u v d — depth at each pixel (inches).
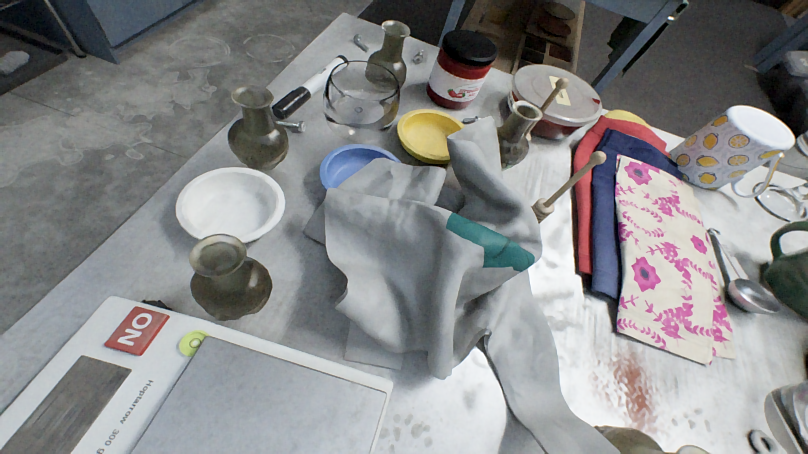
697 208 17.83
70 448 7.62
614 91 90.98
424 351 11.62
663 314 13.87
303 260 12.49
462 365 11.62
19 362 9.46
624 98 90.09
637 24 57.87
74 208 47.53
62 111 55.31
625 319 13.36
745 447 12.04
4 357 9.46
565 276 14.30
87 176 50.32
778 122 17.65
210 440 7.64
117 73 61.58
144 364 8.61
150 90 61.00
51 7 54.79
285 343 10.93
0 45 59.68
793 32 107.80
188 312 10.86
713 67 109.39
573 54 70.99
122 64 62.91
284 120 15.85
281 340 10.95
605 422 11.54
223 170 12.80
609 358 12.77
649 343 13.24
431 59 20.65
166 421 7.67
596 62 97.33
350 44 19.90
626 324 13.28
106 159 52.32
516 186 16.47
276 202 12.54
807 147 67.81
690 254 15.61
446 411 10.79
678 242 15.71
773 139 16.76
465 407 10.95
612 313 13.80
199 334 9.02
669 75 101.38
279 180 14.09
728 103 98.93
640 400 12.14
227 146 14.48
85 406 8.08
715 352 13.68
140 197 50.16
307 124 15.99
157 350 8.81
